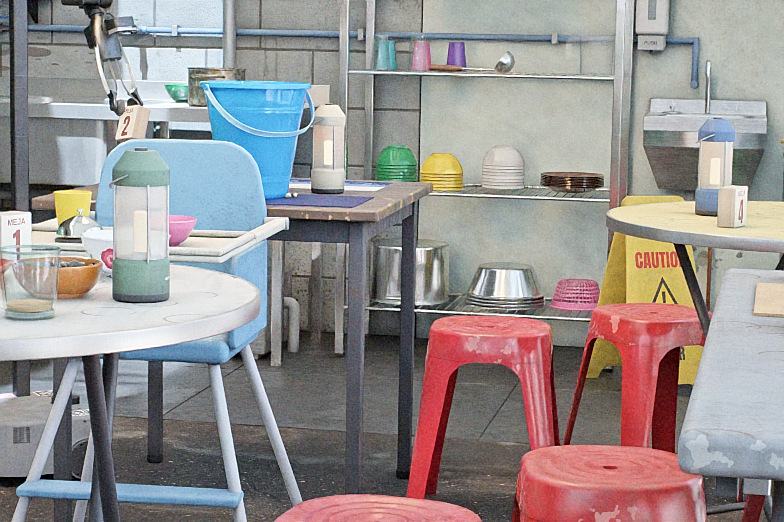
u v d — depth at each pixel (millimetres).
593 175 5961
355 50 6271
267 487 4215
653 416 4419
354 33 6226
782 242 3177
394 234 6319
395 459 4520
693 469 1591
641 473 2610
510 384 5519
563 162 6162
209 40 6373
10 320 2124
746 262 6076
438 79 6217
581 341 6227
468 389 5426
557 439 4067
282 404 5151
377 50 6253
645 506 2525
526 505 2590
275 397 5249
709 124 3566
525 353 3805
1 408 4290
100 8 3934
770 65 5979
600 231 6165
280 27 6312
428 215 6284
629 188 6127
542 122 6160
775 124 5999
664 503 2528
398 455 4316
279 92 3669
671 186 5888
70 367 3147
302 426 4866
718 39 6004
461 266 6282
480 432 4836
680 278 5422
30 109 5788
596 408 5184
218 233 3060
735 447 1579
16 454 4155
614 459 2694
